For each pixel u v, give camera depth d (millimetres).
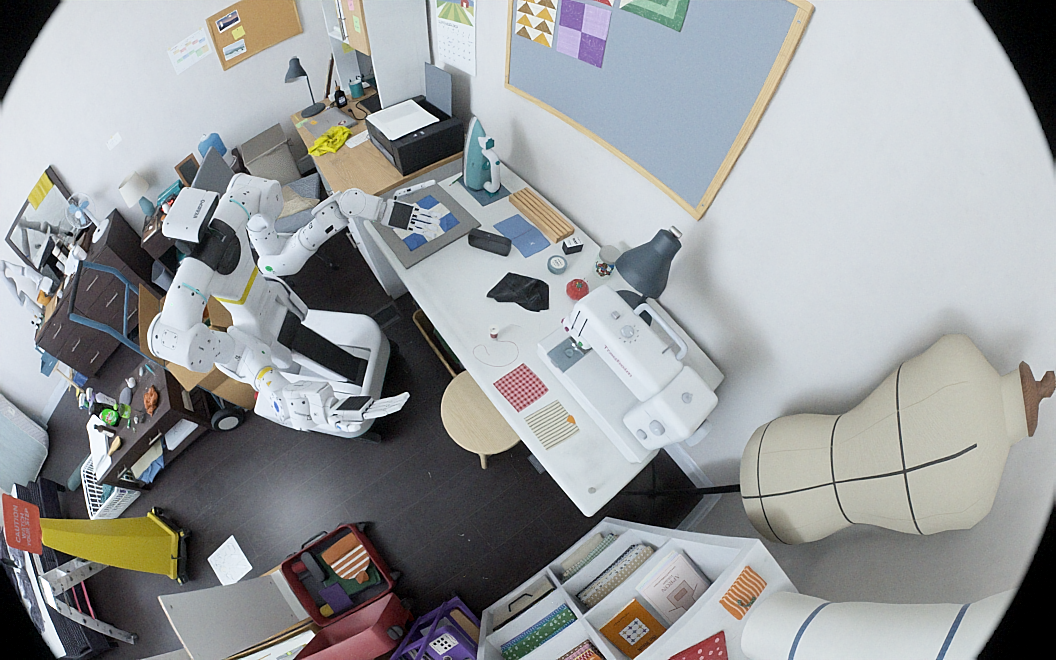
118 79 611
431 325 1767
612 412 816
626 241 1059
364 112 1518
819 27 254
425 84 1236
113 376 1446
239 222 625
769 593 426
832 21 223
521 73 908
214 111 1407
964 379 174
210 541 1155
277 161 1722
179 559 987
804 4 234
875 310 459
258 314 786
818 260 545
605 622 679
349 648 743
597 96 763
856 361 548
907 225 321
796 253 588
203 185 1095
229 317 1120
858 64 241
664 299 1062
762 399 890
